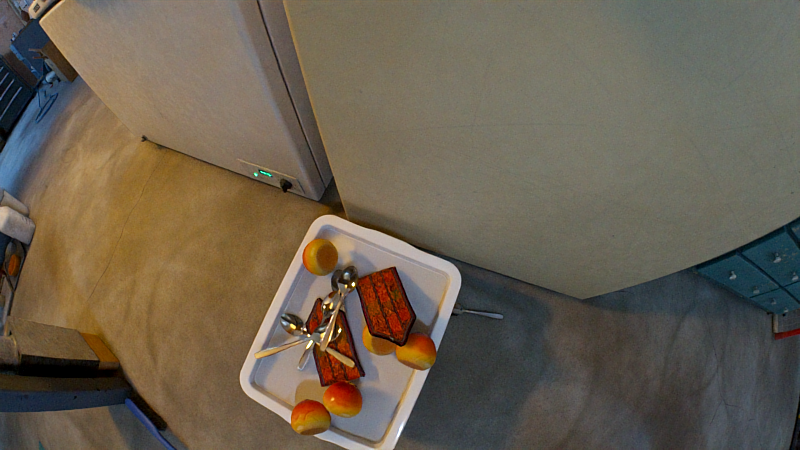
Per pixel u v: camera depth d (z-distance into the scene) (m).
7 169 1.049
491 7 0.160
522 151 0.281
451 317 0.736
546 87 0.200
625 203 0.270
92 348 0.552
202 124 0.622
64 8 0.257
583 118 0.208
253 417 0.607
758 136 0.094
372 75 0.264
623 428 0.545
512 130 0.261
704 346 0.609
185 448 0.533
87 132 1.084
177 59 0.395
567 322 0.716
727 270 0.554
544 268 0.541
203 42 0.342
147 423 0.502
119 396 0.523
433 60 0.224
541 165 0.287
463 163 0.343
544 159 0.277
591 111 0.197
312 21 0.220
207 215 0.856
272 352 0.472
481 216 0.446
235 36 0.320
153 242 0.810
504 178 0.336
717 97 0.107
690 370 0.582
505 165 0.314
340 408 0.408
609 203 0.285
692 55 0.101
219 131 0.626
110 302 0.706
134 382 0.600
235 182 0.907
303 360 0.493
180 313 0.717
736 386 0.476
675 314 0.688
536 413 0.610
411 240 0.677
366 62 0.251
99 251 0.784
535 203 0.355
